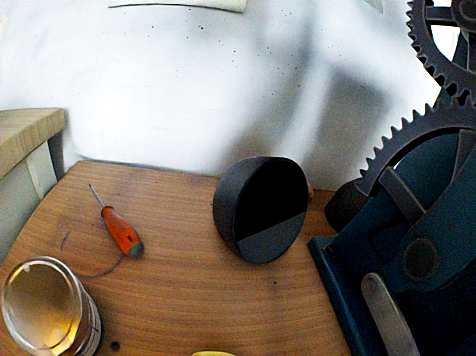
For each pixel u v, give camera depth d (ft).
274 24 0.748
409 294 0.331
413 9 0.199
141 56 0.747
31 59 0.529
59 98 0.735
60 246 0.463
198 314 0.459
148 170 0.995
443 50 0.766
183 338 0.384
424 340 0.209
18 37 0.385
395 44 0.799
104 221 0.634
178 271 0.566
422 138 0.268
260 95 0.949
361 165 1.303
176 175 1.021
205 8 0.669
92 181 0.793
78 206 0.641
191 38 0.745
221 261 0.644
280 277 0.631
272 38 0.789
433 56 0.198
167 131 0.984
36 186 0.663
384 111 1.072
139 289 0.470
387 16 0.690
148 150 1.025
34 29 0.426
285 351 0.394
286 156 1.172
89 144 0.932
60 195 0.644
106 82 0.773
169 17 0.666
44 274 0.252
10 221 0.442
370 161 0.402
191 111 0.947
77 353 0.180
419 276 0.170
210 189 0.988
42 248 0.414
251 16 0.717
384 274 0.386
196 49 0.779
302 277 0.644
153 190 0.871
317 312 0.520
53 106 0.746
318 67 0.889
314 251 0.719
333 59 0.867
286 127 1.067
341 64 0.884
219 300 0.514
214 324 0.443
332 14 0.717
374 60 0.870
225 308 0.495
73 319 0.213
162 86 0.851
